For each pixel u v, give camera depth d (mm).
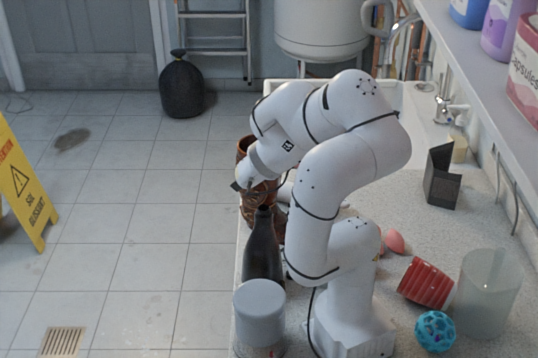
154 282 2518
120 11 3673
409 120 2006
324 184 788
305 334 1143
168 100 3589
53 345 2245
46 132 3534
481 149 1651
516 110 862
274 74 3914
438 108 1835
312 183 797
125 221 2851
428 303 1165
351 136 819
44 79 3932
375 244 975
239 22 3709
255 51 3820
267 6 3650
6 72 3902
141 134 3514
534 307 1199
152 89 3995
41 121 3641
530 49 808
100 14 3684
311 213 823
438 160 1521
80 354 2213
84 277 2542
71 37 3777
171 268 2587
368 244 964
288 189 1451
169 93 3559
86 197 3008
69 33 3760
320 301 1112
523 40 828
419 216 1439
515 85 861
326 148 798
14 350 2228
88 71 3899
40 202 2730
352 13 3108
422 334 1081
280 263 1204
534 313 1186
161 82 3574
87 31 3743
